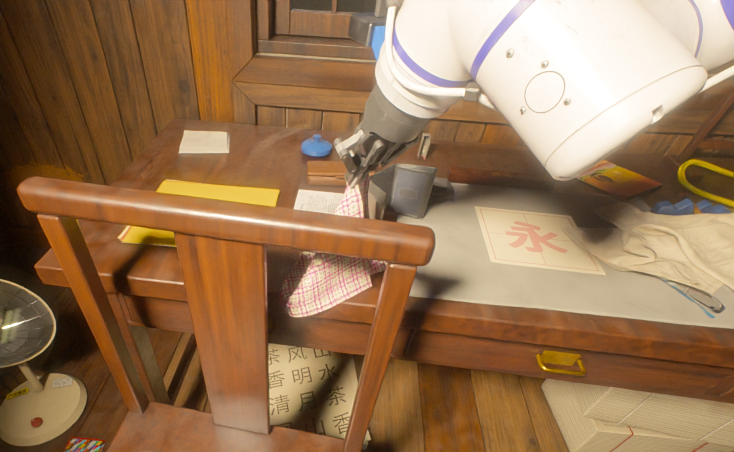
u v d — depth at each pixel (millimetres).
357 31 474
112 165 1410
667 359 663
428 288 705
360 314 692
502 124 1143
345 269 671
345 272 674
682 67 277
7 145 1416
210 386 757
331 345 803
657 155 1111
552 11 293
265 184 954
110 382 1486
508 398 1478
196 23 1081
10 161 1458
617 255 784
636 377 743
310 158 1057
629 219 840
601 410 1210
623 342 651
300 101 1159
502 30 312
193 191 912
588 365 740
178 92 1209
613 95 285
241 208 483
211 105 1221
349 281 684
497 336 681
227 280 561
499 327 667
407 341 785
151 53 1147
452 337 740
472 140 1183
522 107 325
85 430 1350
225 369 709
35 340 1217
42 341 1216
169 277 713
